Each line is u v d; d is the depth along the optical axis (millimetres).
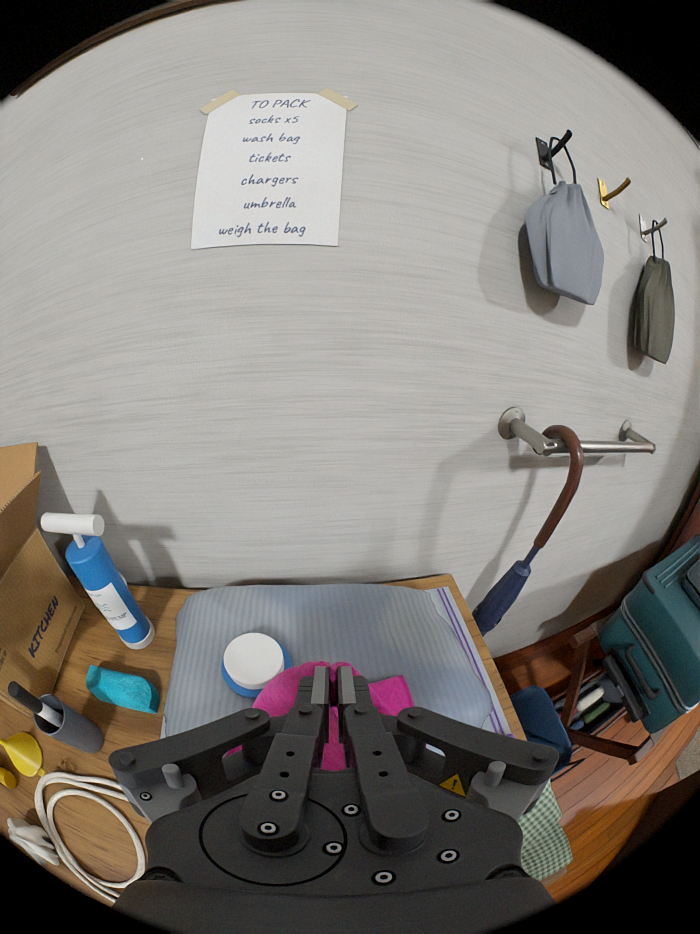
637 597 389
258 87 135
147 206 201
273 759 54
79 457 329
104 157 146
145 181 183
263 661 232
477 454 393
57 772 110
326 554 451
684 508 661
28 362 252
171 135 156
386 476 394
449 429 370
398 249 260
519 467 413
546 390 354
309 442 359
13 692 109
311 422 347
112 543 406
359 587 350
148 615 374
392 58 108
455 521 449
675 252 207
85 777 128
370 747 60
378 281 277
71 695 223
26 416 285
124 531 396
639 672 293
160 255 234
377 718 80
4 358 237
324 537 434
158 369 295
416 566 490
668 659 243
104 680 239
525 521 476
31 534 265
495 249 259
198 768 53
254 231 237
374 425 357
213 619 293
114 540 403
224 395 320
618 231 221
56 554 409
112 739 194
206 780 53
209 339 288
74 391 286
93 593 259
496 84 113
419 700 215
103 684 234
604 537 568
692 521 509
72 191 158
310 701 99
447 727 69
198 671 239
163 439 335
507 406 361
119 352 277
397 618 306
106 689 232
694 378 361
